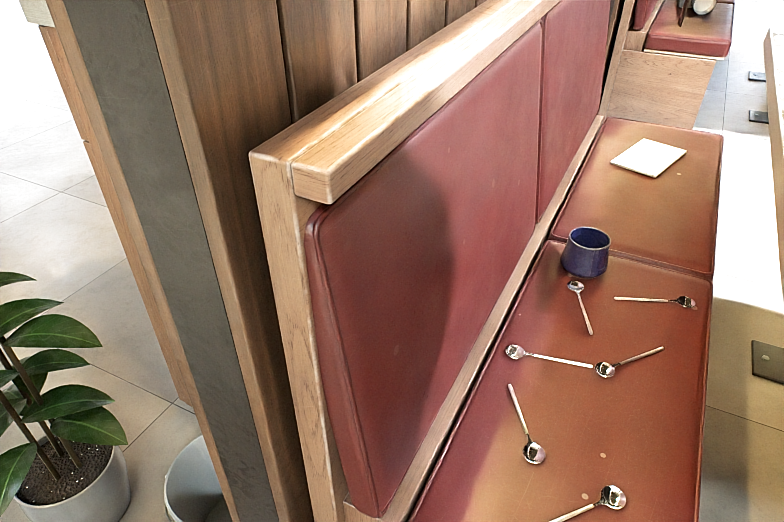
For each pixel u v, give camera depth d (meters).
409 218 0.594
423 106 0.522
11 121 2.855
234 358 0.559
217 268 0.482
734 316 1.645
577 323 0.984
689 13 2.701
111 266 1.869
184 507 1.072
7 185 2.320
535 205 1.163
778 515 1.165
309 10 0.477
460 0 0.779
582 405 0.845
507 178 0.924
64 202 2.207
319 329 0.517
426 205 0.630
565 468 0.756
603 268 1.067
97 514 1.086
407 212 0.589
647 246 1.173
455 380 0.868
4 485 0.919
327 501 0.704
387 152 0.477
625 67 2.563
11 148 2.602
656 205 1.303
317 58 0.506
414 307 0.643
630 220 1.254
